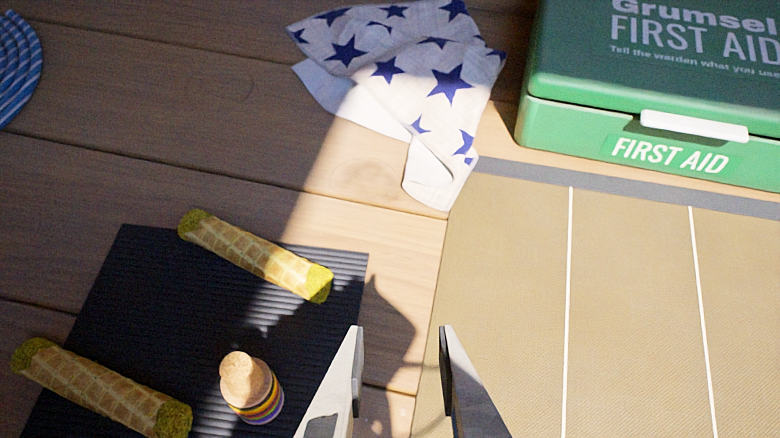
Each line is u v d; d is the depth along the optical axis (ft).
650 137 1.481
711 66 1.442
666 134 1.460
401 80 1.694
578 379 1.253
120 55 1.836
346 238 1.460
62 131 1.650
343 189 1.548
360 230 1.474
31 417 1.184
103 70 1.796
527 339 1.303
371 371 1.266
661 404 1.225
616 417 1.208
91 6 1.975
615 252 1.437
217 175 1.570
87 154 1.604
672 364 1.275
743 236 1.469
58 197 1.519
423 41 1.742
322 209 1.510
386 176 1.575
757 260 1.430
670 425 1.200
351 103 1.681
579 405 1.221
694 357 1.285
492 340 1.301
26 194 1.523
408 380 1.256
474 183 1.553
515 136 1.626
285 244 1.428
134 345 1.275
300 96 1.744
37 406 1.197
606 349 1.293
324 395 0.537
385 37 1.820
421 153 1.598
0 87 1.701
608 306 1.353
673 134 1.455
